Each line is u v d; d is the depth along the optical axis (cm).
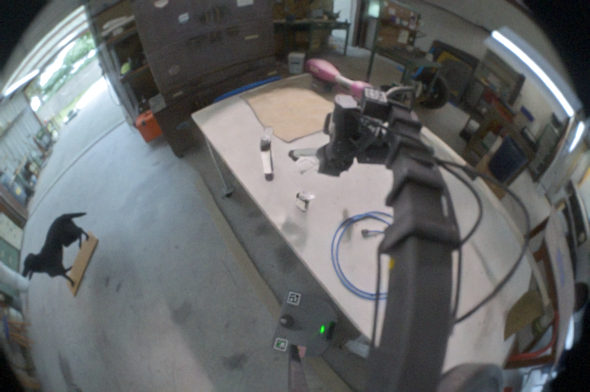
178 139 162.1
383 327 12.8
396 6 112.5
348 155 27.6
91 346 82.3
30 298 79.8
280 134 77.1
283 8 253.3
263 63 155.0
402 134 19.1
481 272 44.1
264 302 111.7
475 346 31.3
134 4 47.4
